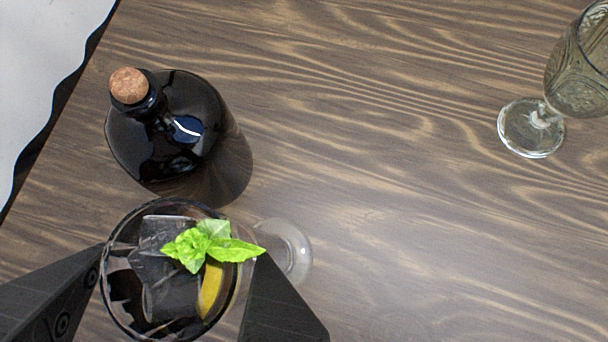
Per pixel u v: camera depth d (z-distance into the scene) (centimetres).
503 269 43.7
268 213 47.1
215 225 14.7
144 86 29.2
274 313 12.7
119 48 54.9
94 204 48.8
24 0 44.2
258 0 55.6
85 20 54.0
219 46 53.9
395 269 44.4
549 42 50.9
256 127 50.3
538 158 46.8
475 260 44.1
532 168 46.5
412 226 45.6
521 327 41.9
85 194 49.2
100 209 48.6
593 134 47.2
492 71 50.3
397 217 46.0
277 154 49.1
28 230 48.4
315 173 48.1
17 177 73.3
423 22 52.9
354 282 44.3
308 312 12.9
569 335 41.4
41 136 79.6
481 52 51.2
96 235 47.7
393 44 52.3
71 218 48.5
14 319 11.6
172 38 54.8
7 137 48.7
